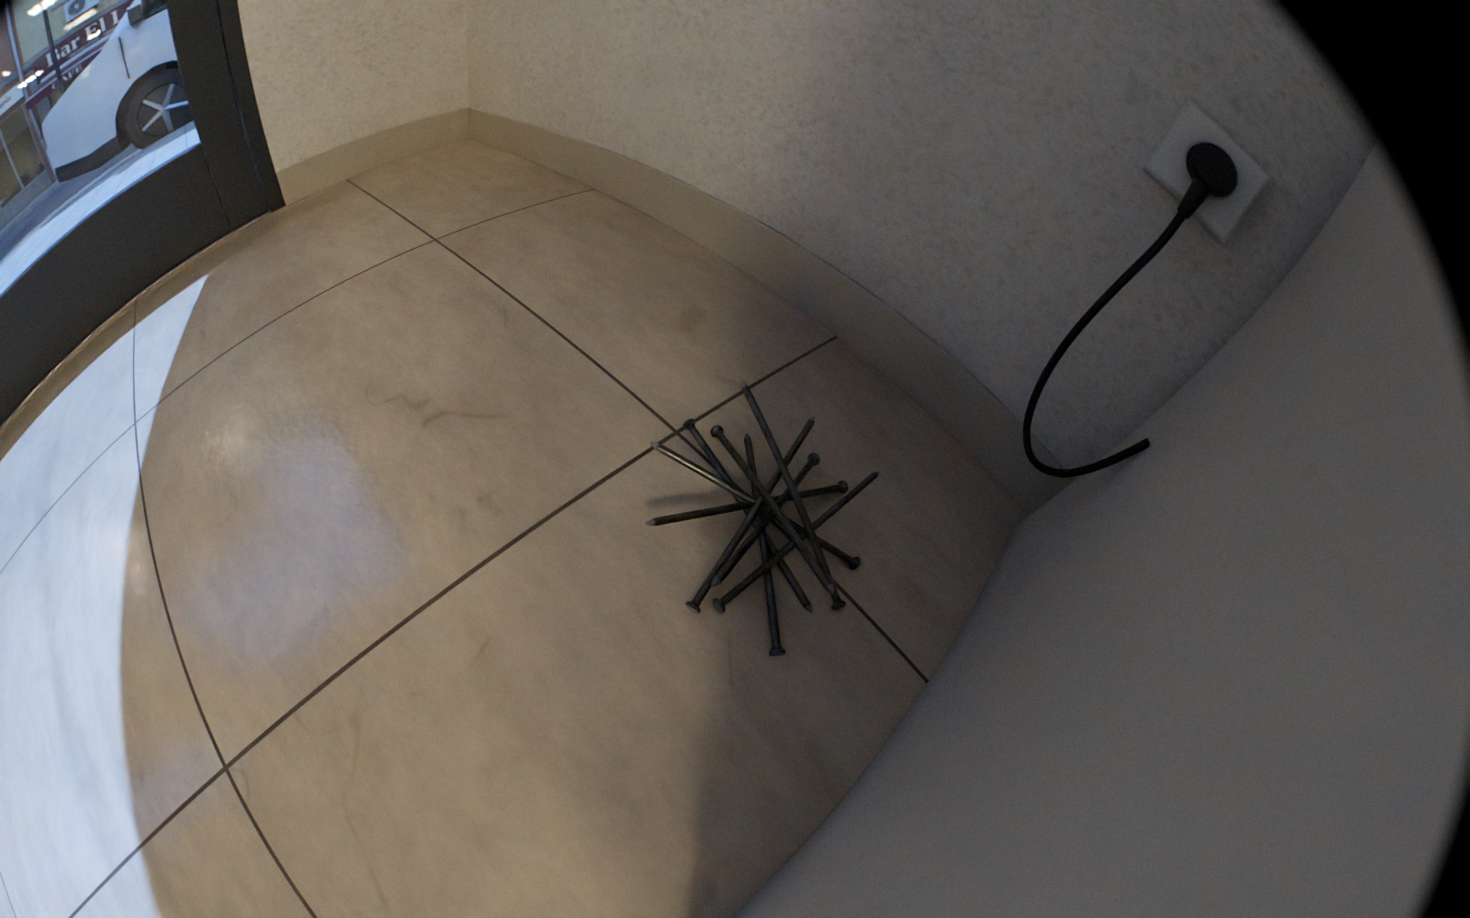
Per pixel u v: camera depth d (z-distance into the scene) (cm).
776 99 34.3
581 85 47.3
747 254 51.8
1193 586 12.0
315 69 38.1
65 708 22.1
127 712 24.1
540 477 37.5
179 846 21.3
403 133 60.4
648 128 47.3
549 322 45.4
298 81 38.0
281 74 34.7
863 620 35.9
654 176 52.2
